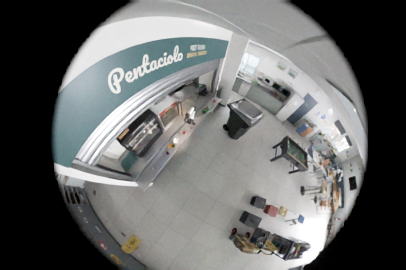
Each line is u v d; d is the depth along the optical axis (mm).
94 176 471
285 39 298
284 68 2596
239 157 2747
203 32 741
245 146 2975
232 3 120
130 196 1654
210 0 118
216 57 1386
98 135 506
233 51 1888
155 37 422
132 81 537
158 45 498
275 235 1426
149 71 620
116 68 347
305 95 2746
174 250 1191
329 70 192
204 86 2466
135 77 538
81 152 353
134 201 1624
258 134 3341
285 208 1984
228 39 1239
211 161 2557
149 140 1474
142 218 1462
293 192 2336
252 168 2628
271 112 4199
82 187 1077
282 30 194
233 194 2184
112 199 1425
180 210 1798
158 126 1647
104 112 436
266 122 3799
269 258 1081
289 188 2407
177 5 153
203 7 192
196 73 1420
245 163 2678
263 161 2802
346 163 2098
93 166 495
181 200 1928
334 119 2142
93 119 362
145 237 1203
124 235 1019
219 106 3725
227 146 2868
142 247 1005
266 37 538
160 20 317
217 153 2702
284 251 862
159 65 665
